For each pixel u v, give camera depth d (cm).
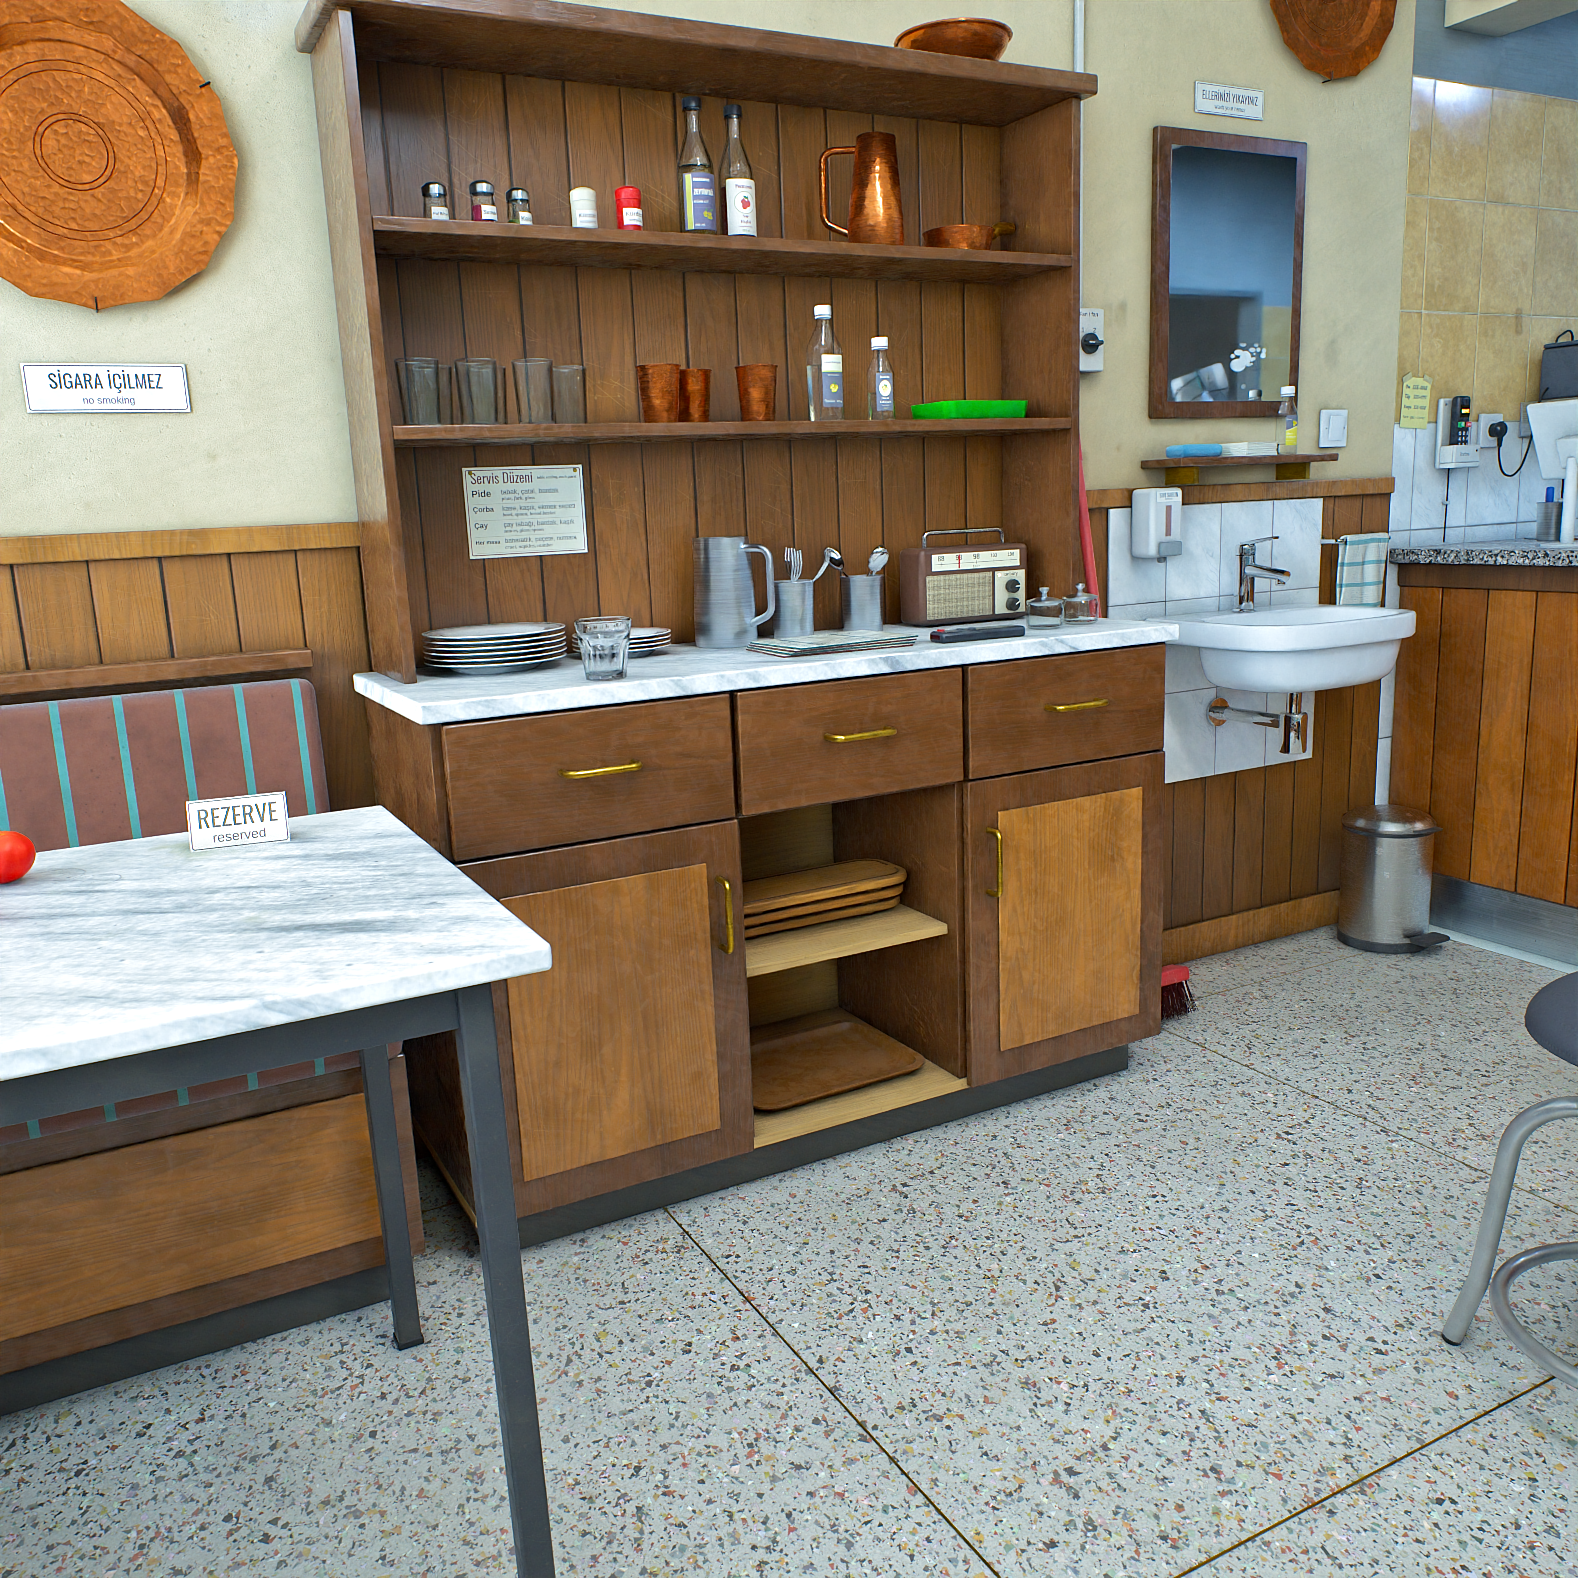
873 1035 256.9
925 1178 226.9
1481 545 330.5
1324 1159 227.4
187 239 199.4
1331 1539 145.9
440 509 223.2
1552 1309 184.1
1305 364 312.4
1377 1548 144.4
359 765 226.3
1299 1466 156.9
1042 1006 243.0
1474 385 340.7
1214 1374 173.7
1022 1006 240.7
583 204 213.3
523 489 228.9
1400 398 328.9
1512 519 356.2
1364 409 323.8
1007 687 228.0
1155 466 289.9
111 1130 172.5
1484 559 313.3
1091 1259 200.9
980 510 273.7
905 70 223.8
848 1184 226.0
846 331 252.9
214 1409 175.4
